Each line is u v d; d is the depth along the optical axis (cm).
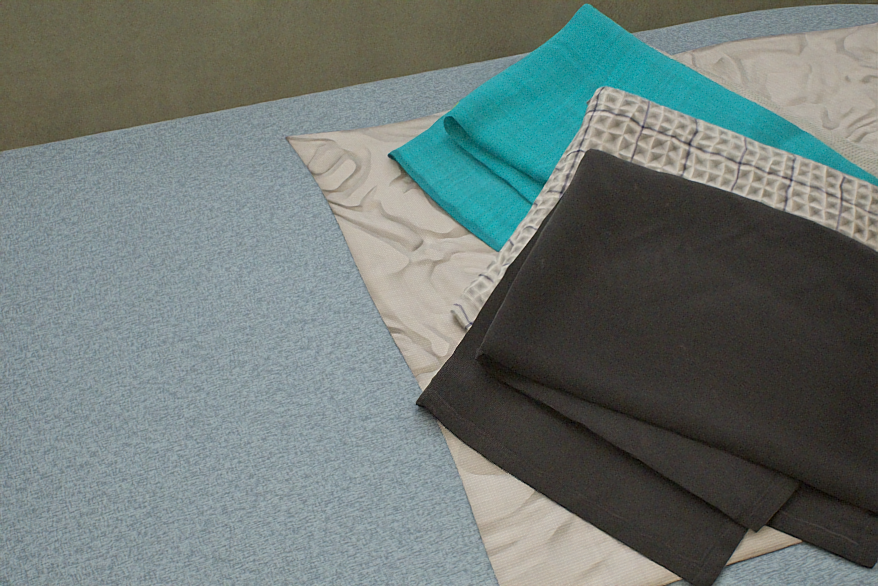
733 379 52.2
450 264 58.7
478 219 60.7
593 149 58.2
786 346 52.8
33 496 48.0
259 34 81.8
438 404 51.7
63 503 47.8
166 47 79.7
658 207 56.7
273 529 47.5
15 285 56.1
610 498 49.2
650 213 56.6
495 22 88.8
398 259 58.7
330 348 54.5
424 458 50.4
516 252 56.6
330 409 52.0
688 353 52.9
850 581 47.4
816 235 55.9
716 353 52.8
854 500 49.5
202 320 55.2
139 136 64.4
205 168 62.8
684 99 65.8
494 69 70.7
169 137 64.5
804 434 50.9
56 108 79.5
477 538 47.8
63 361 53.0
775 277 54.8
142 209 60.3
